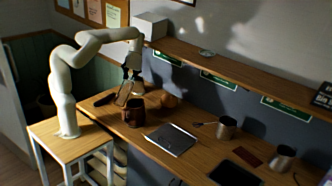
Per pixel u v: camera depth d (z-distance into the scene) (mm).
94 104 1759
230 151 1565
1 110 2170
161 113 1811
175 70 1894
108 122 1686
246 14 1430
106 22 2182
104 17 2172
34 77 2945
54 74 1349
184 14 1679
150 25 1634
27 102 3037
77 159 1513
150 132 1642
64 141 1590
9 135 2365
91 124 1734
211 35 1619
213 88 1745
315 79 1353
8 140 2454
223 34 1565
